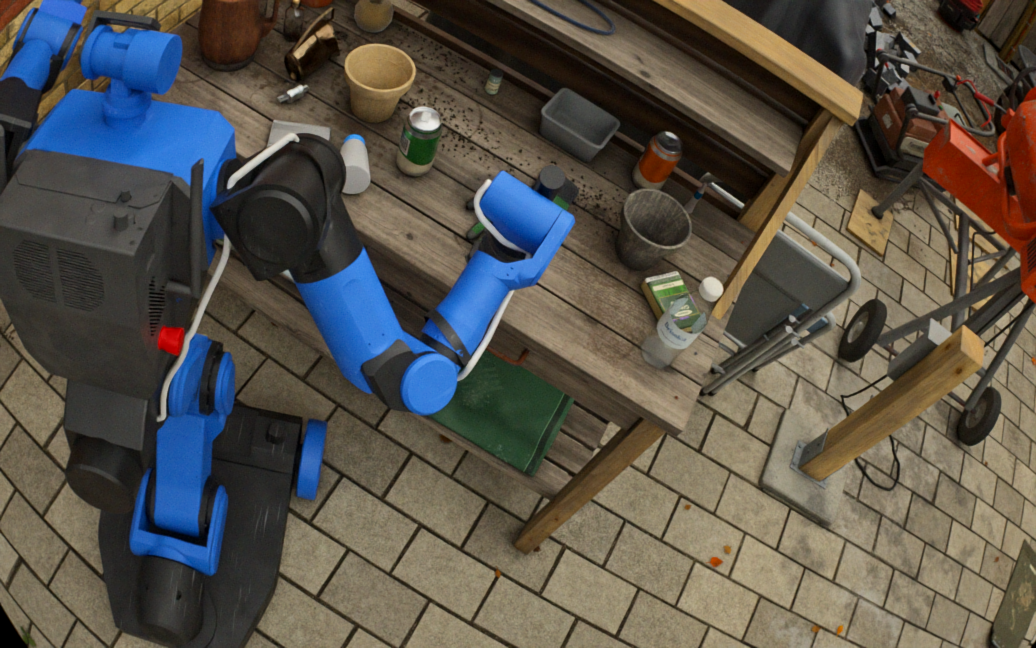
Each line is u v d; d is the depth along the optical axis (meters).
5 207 0.623
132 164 0.724
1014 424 2.838
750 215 1.533
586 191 1.471
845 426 2.174
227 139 0.827
